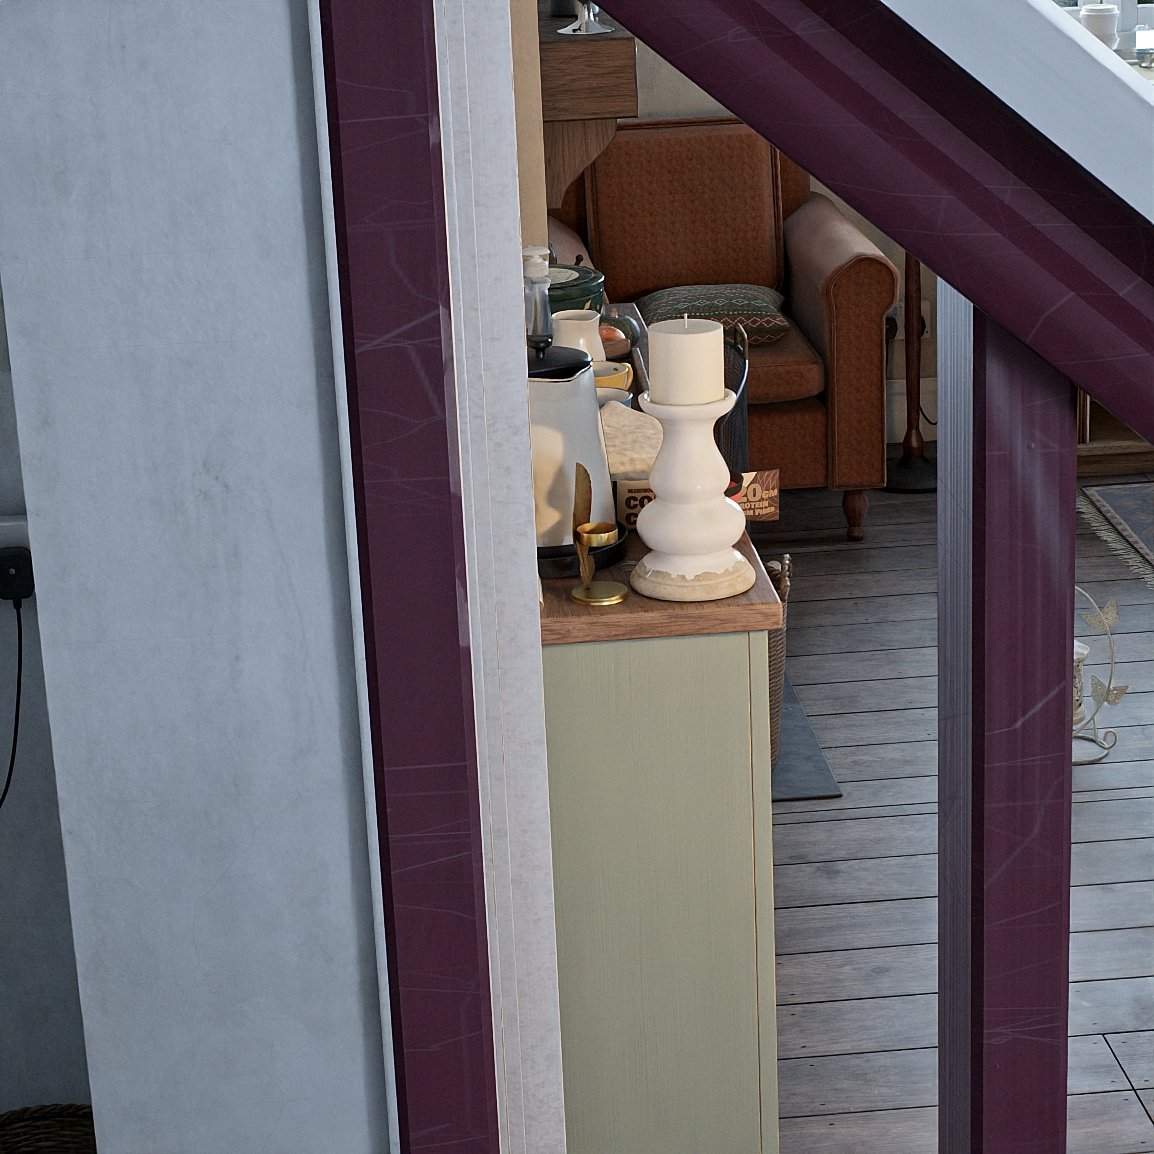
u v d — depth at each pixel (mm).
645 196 5990
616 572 2902
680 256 6007
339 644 1634
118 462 1588
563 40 4148
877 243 6436
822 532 5920
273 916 1685
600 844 2867
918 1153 3446
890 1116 3536
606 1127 2971
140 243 1550
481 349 1642
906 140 459
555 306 3886
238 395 1582
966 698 509
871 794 4541
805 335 5939
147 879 1670
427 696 493
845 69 457
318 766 1657
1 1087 3193
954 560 511
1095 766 4614
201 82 1526
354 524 1591
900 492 6168
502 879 1749
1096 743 4711
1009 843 512
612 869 2877
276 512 1606
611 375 3480
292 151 1542
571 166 4245
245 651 1631
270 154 1541
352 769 1660
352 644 1635
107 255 1551
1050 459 489
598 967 2911
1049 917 517
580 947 2902
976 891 515
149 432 1585
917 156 459
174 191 1543
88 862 1664
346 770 1659
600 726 2826
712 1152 2992
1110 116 451
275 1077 1719
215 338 1571
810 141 456
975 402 486
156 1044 1705
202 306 1565
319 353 1579
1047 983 521
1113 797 4487
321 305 1570
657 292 5863
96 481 1591
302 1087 1723
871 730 4813
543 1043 1884
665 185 5989
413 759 496
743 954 2921
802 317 5965
